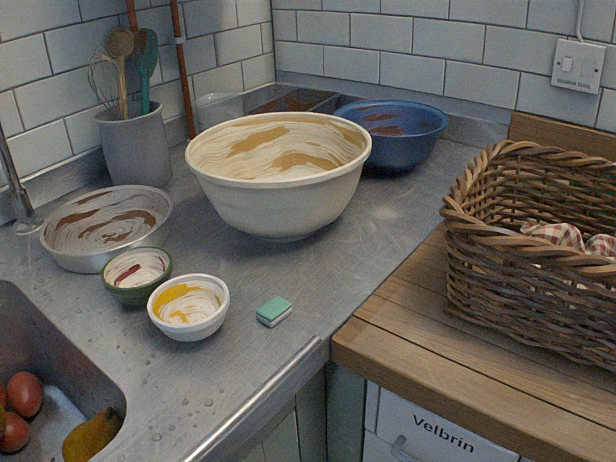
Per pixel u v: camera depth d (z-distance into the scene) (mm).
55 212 694
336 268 609
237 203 578
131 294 518
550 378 434
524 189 619
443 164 871
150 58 798
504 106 869
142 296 528
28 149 753
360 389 566
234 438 414
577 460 361
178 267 624
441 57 905
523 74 817
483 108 908
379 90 1042
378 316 528
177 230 706
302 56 1118
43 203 801
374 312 534
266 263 624
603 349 448
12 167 677
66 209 711
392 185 804
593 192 569
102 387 499
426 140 770
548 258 395
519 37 789
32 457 588
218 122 1091
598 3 675
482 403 417
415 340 493
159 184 826
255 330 517
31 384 643
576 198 585
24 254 665
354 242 659
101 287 591
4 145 655
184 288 534
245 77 1122
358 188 799
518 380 436
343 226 696
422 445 534
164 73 935
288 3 1070
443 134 975
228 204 589
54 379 697
